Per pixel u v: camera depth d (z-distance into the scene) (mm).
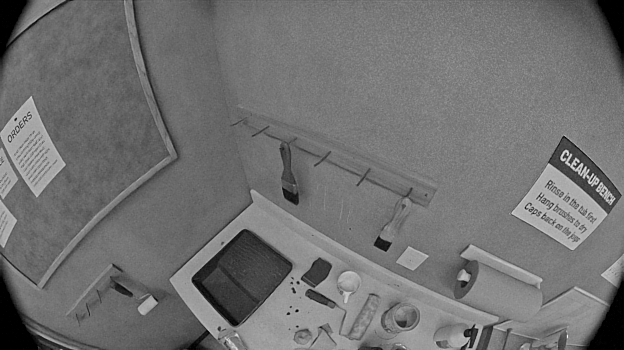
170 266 678
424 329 531
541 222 220
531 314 187
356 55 324
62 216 238
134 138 419
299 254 813
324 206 659
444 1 182
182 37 424
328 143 467
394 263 612
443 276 497
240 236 818
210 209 799
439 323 535
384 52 292
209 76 567
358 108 388
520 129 203
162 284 652
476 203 324
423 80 280
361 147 439
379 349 394
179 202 648
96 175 336
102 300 365
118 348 388
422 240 476
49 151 184
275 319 604
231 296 656
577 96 96
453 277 471
